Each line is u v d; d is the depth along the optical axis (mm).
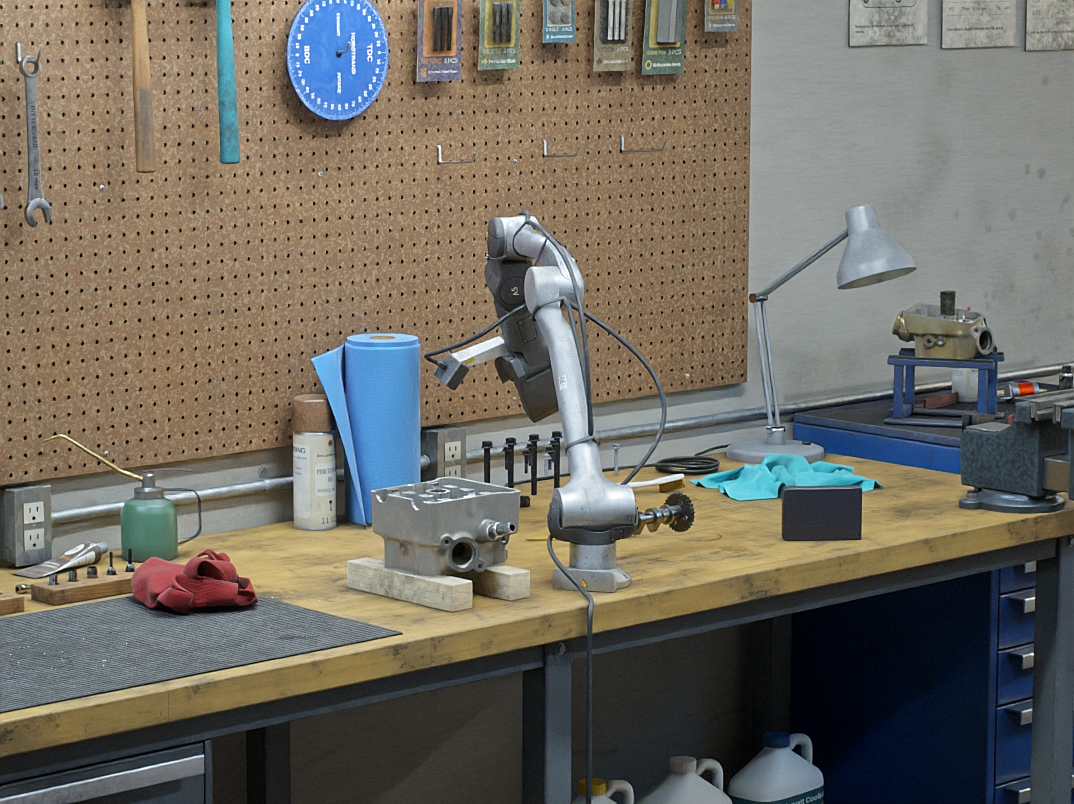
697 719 5511
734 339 5439
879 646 5474
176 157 4574
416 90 4877
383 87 4831
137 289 4551
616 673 5358
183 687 3754
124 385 4554
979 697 5318
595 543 4309
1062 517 4919
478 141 4978
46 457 4473
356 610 4170
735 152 5390
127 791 3772
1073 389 5800
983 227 5913
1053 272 6076
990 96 5885
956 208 5852
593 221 5173
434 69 4856
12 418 4426
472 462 5074
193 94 4583
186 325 4619
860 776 5537
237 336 4687
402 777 5043
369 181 4832
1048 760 5049
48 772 3687
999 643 5309
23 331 4427
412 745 5050
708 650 5511
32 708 3637
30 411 4446
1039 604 5032
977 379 5761
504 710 5184
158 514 4476
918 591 5396
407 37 4853
